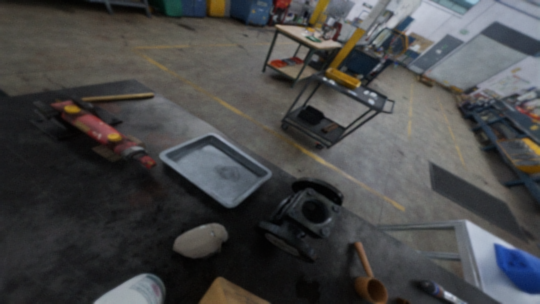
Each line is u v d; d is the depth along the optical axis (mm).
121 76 1818
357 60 3211
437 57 9024
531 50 7265
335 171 1890
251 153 583
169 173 446
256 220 436
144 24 2825
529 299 618
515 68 7926
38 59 1613
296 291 362
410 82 7091
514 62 7799
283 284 363
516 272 643
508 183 3055
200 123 601
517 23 7072
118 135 367
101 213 346
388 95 4671
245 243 393
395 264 477
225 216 418
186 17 3702
